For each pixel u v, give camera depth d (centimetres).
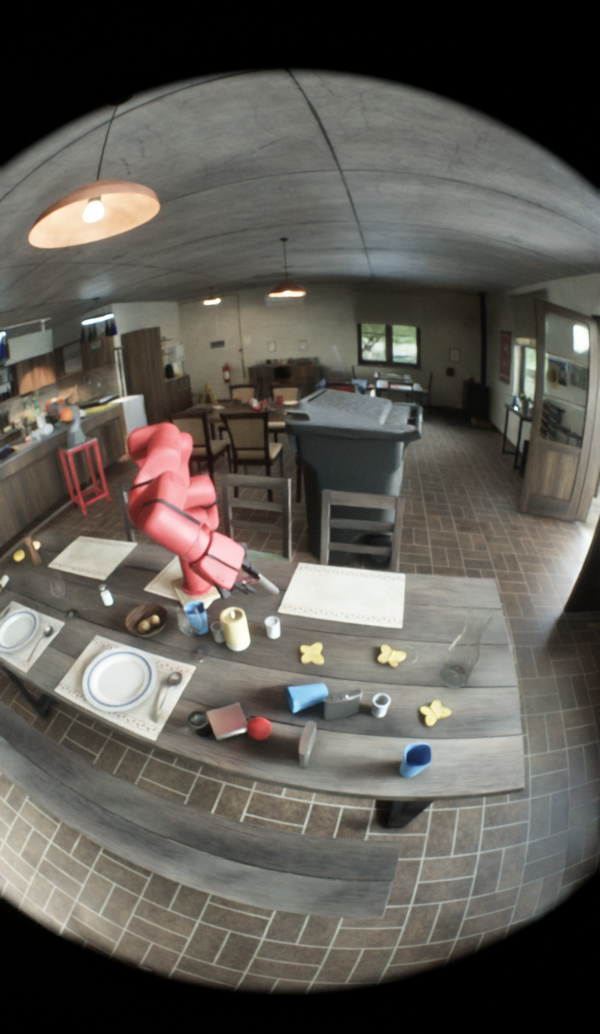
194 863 68.0
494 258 251.3
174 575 145.7
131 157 72.3
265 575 143.5
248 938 57.6
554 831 73.5
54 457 374.3
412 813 90.6
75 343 577.0
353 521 174.7
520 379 466.5
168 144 69.9
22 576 146.7
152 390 629.5
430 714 83.5
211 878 63.4
